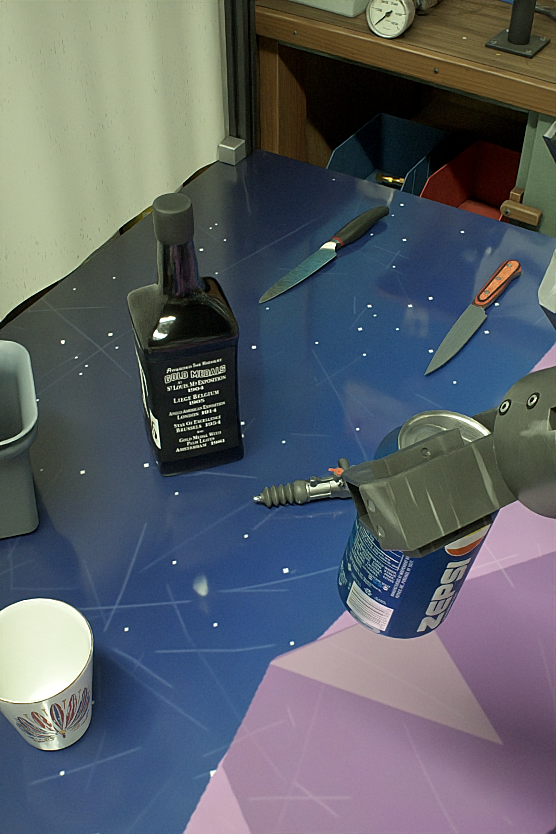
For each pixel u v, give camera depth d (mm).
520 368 1010
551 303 428
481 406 968
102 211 1156
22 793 676
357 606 484
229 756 697
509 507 871
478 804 670
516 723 715
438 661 755
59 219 1083
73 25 994
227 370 828
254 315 1076
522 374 1003
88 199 1123
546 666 751
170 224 740
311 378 999
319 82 1746
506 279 1106
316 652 761
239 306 1088
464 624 780
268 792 677
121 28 1066
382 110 2010
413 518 331
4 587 807
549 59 1322
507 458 340
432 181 1632
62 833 655
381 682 742
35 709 629
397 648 764
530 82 1268
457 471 340
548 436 318
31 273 1088
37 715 638
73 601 797
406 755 698
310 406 968
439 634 773
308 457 917
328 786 681
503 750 700
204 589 806
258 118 1624
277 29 1450
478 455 344
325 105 1799
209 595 802
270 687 739
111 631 776
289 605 794
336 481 864
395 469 343
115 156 1146
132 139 1161
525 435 330
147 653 761
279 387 989
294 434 940
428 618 476
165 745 704
